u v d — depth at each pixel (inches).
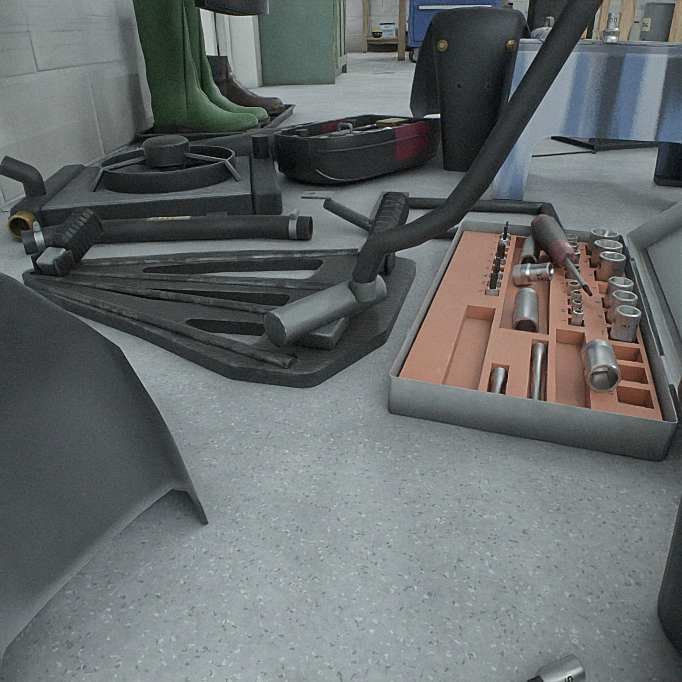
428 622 10.71
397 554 12.16
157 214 32.66
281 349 18.89
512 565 11.81
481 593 11.24
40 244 28.87
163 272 25.91
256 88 108.13
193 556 12.19
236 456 15.06
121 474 10.98
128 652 10.24
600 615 10.70
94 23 48.38
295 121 67.95
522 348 18.10
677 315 19.45
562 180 40.54
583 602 10.97
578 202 35.51
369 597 11.24
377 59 198.30
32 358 11.38
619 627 10.45
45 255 24.73
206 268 26.13
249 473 14.48
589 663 9.86
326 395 17.46
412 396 15.99
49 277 24.59
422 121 41.63
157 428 12.46
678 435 15.36
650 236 25.66
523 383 16.35
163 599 11.25
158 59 53.79
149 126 61.00
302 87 107.44
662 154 39.18
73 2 44.88
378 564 11.94
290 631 10.61
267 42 109.28
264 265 26.19
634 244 26.01
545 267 22.50
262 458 14.98
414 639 10.41
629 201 35.67
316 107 79.54
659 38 244.68
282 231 29.55
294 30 107.80
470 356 18.78
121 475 10.97
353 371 18.63
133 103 56.88
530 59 31.14
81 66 46.85
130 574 11.78
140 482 11.12
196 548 12.39
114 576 11.74
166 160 35.02
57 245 25.03
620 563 11.74
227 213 33.31
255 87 109.22
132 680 9.77
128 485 10.92
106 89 51.23
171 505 13.53
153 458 11.65
